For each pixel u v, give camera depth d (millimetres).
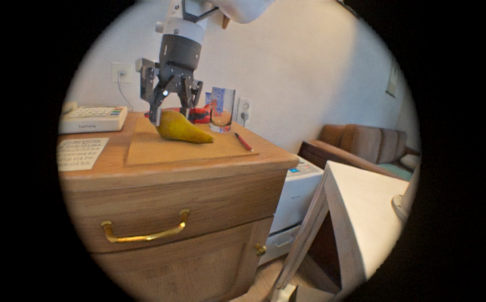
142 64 285
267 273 760
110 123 327
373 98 1312
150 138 324
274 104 859
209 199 297
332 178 331
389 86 1386
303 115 988
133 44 495
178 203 271
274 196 383
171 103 634
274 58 752
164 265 317
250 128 851
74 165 192
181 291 385
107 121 323
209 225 325
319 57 868
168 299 378
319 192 403
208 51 616
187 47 258
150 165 231
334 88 1022
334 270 748
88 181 182
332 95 1039
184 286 380
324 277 752
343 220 226
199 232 320
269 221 418
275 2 639
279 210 638
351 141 930
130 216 239
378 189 292
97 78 483
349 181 310
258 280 721
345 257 181
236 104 762
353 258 162
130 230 249
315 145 943
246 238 403
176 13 233
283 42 738
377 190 287
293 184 609
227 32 616
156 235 225
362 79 1132
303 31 758
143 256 282
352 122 1283
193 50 268
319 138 1152
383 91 1363
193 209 290
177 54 256
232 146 348
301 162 749
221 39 618
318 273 775
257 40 681
